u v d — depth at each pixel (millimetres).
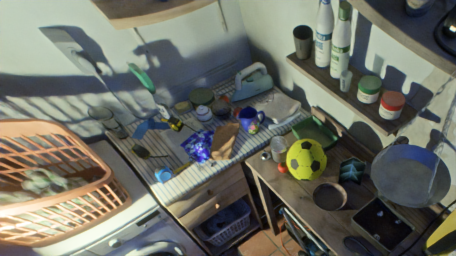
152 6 1201
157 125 1523
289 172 1423
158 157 1410
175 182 1368
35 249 1249
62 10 1280
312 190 1378
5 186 1310
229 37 1579
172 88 1556
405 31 731
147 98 1517
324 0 964
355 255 1235
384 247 1169
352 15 1024
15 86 1334
